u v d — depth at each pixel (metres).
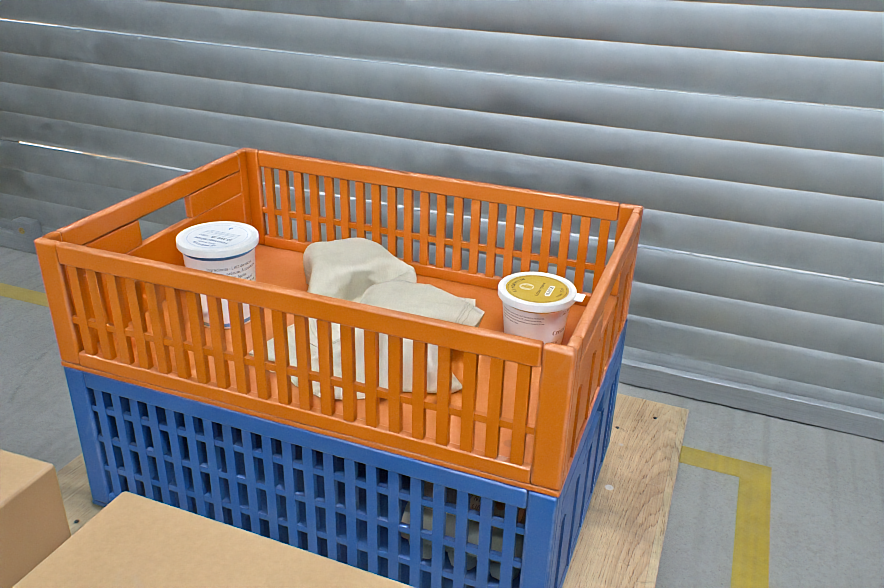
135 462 0.977
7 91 1.925
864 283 1.369
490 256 1.112
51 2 1.785
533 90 1.449
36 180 1.995
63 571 0.502
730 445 1.429
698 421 1.492
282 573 0.504
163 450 0.941
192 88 1.724
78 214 1.991
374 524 0.858
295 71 1.614
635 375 1.578
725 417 1.506
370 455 0.815
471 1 1.438
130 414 0.938
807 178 1.341
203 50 1.674
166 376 0.878
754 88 1.326
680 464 1.376
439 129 1.550
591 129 1.441
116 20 1.741
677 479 1.340
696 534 1.226
